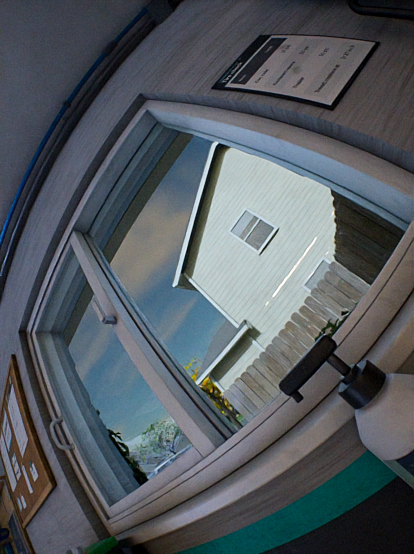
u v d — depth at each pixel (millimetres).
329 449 171
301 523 156
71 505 362
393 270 201
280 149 330
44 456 452
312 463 174
